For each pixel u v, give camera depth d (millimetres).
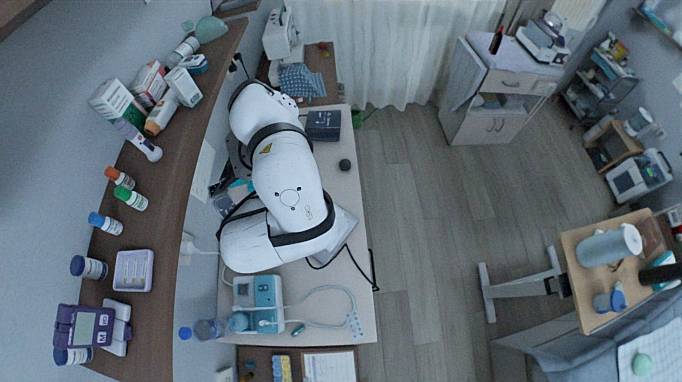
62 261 222
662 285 445
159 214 297
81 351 182
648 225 572
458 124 1558
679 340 376
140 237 282
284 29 889
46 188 209
